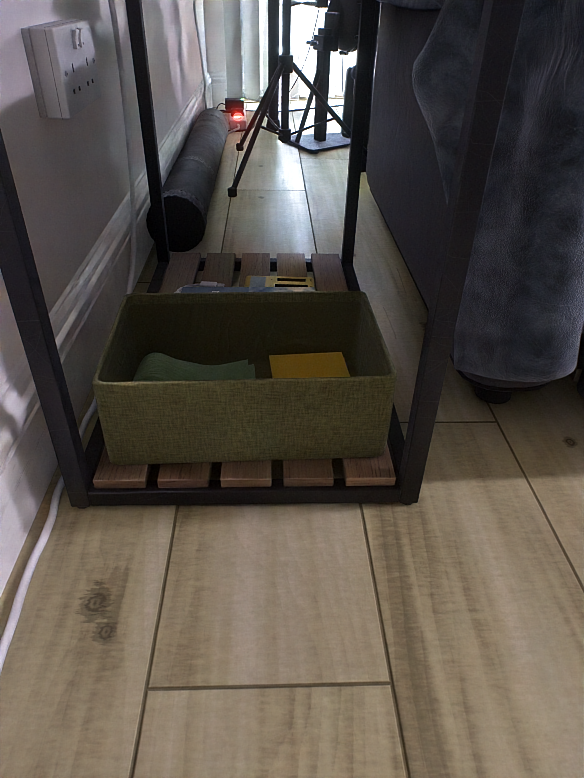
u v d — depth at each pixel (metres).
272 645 0.473
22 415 0.548
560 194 0.466
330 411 0.564
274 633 0.481
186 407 0.549
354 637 0.480
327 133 1.994
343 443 0.591
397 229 1.003
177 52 1.589
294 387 0.545
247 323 0.710
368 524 0.580
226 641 0.475
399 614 0.498
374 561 0.543
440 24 0.490
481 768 0.402
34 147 0.618
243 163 1.428
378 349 0.607
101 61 0.867
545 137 0.465
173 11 1.524
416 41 0.870
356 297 0.699
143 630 0.481
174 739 0.413
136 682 0.445
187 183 1.161
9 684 0.442
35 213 0.620
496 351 0.542
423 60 0.511
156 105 1.290
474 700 0.440
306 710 0.431
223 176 1.579
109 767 0.397
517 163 0.510
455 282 0.451
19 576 0.521
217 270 0.987
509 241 0.511
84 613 0.492
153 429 0.562
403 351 0.853
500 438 0.694
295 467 0.594
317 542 0.560
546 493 0.621
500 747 0.413
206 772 0.396
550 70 0.462
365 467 0.596
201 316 0.700
